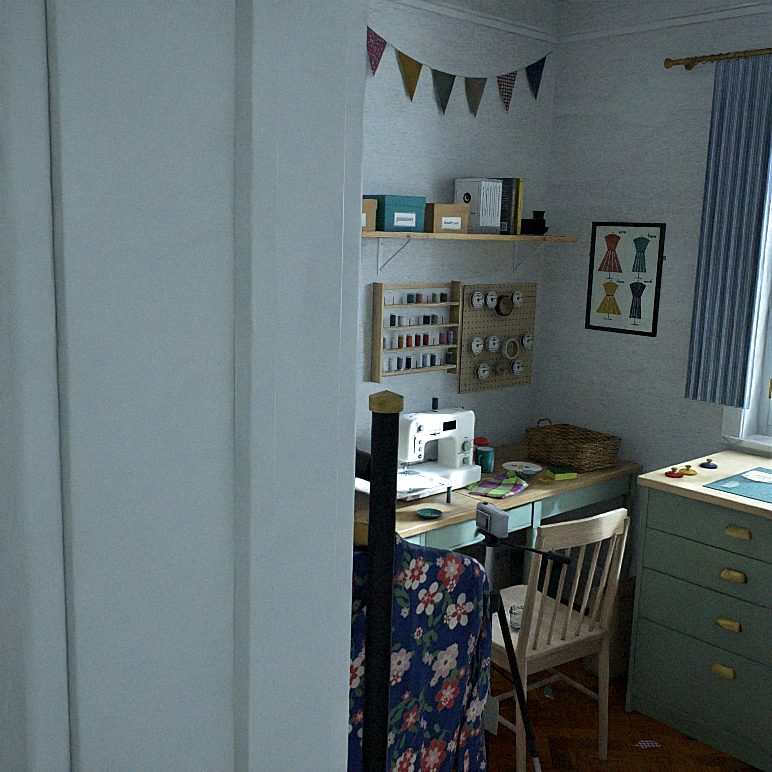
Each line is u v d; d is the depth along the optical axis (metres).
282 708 0.395
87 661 0.328
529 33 3.945
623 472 3.850
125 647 0.338
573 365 4.203
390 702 0.956
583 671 3.638
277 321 0.362
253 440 0.348
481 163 3.884
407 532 3.004
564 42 4.055
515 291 4.111
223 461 0.355
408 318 3.733
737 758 3.064
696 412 3.763
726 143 3.476
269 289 0.342
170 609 0.349
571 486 3.605
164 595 0.346
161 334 0.328
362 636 0.911
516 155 4.028
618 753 3.072
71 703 0.333
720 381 3.580
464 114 3.770
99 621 0.329
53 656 0.324
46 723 0.326
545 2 4.002
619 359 4.015
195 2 0.317
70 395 0.308
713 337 3.583
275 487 0.374
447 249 3.825
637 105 3.828
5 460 0.314
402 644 0.951
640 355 3.934
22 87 0.287
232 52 0.330
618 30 3.847
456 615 1.008
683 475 3.218
